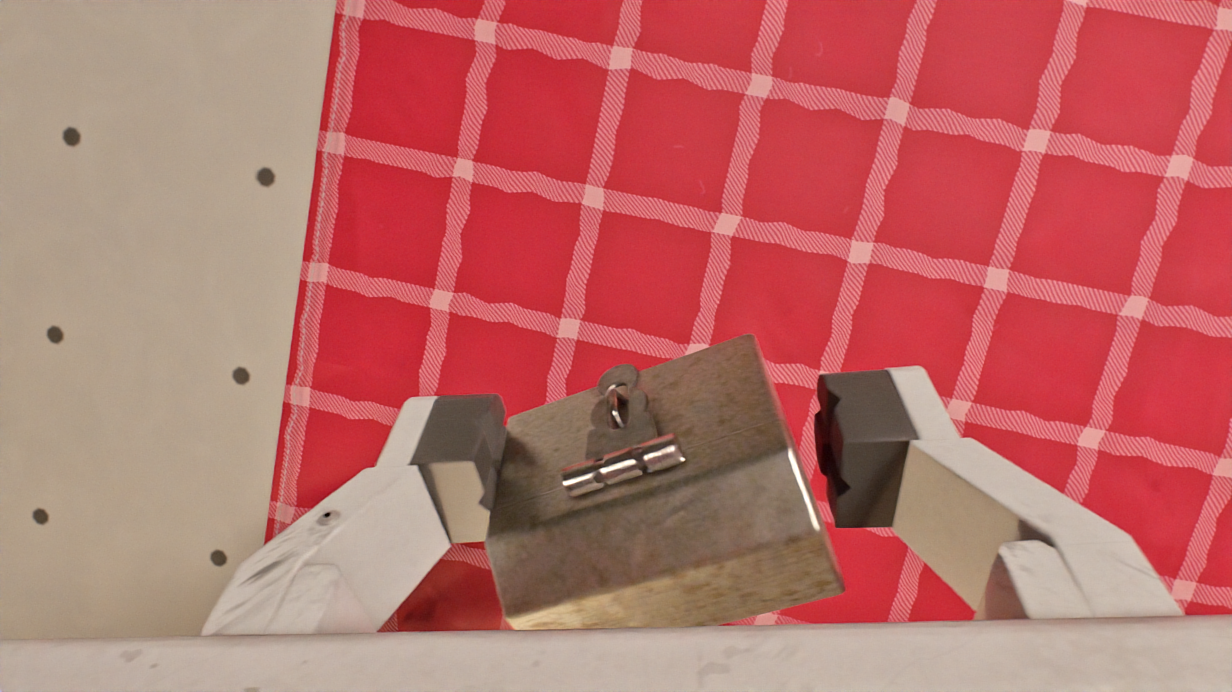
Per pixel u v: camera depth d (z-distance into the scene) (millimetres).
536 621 93
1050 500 75
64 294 254
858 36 222
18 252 253
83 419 260
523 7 227
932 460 83
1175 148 220
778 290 235
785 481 84
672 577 87
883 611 248
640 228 235
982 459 82
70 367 257
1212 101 217
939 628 58
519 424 112
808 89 225
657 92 228
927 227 228
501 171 235
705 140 229
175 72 239
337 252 243
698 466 88
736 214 232
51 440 262
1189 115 218
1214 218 222
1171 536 237
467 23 229
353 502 89
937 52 221
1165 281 226
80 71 242
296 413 253
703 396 99
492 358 245
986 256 228
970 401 235
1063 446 235
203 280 249
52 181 248
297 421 253
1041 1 216
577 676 57
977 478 79
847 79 224
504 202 237
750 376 98
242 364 253
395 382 248
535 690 57
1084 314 229
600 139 231
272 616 75
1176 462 233
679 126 229
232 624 75
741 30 224
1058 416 234
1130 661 53
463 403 104
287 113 239
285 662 62
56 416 261
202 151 243
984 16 218
